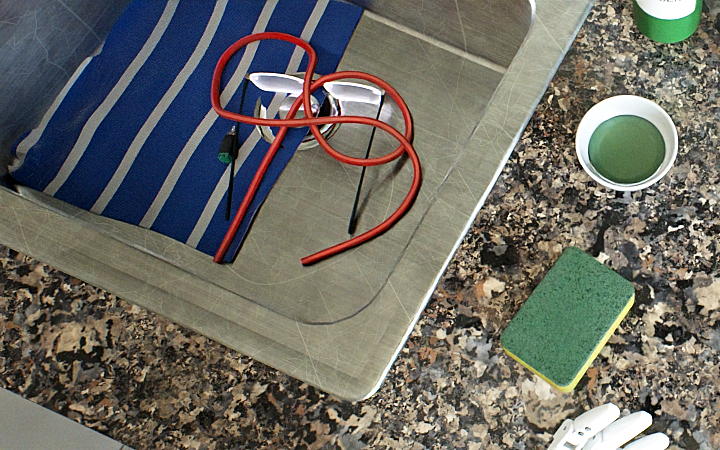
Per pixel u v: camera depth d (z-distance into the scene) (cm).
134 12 108.5
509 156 85.0
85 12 103.6
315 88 102.1
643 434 76.5
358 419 76.5
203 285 79.9
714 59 89.1
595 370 78.3
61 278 80.2
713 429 76.8
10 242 80.8
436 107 105.5
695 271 81.5
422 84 106.5
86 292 79.8
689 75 88.4
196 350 78.2
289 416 76.5
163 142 103.1
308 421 76.3
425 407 76.9
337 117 100.6
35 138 102.7
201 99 105.1
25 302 79.4
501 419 76.7
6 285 79.9
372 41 108.3
